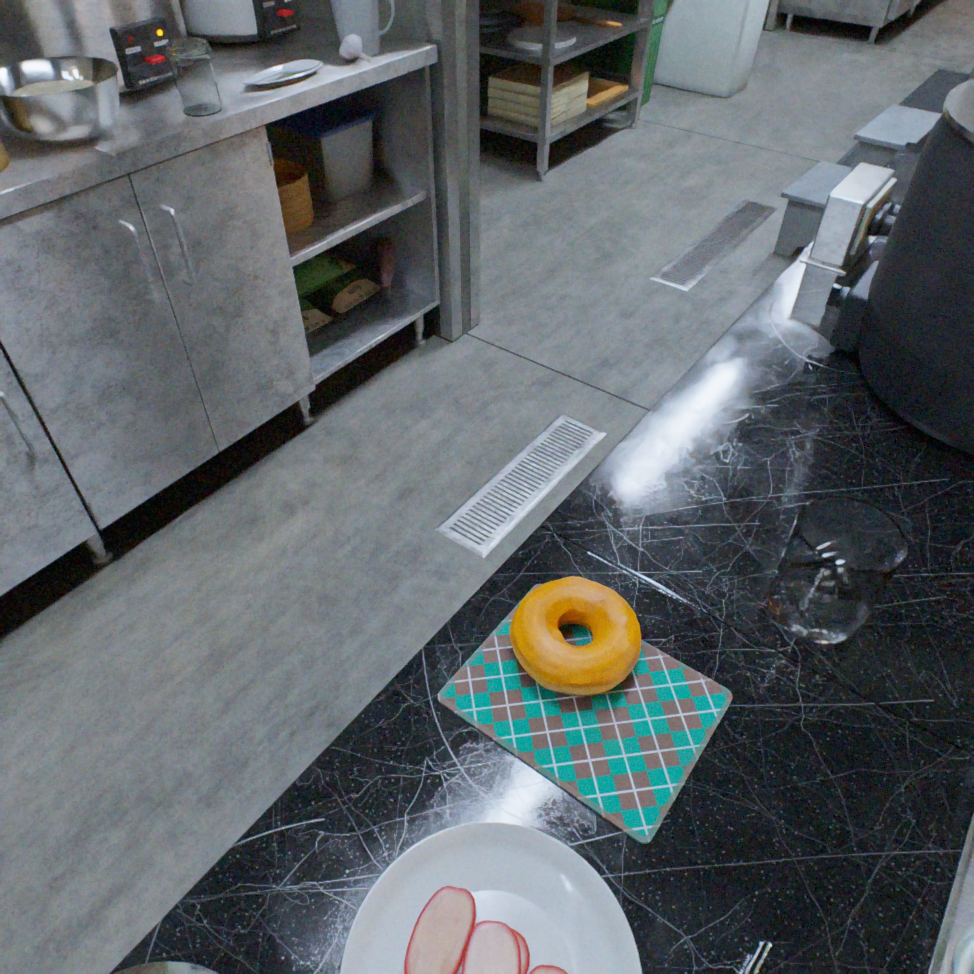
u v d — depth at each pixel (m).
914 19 5.741
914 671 0.590
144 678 1.611
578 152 3.784
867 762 0.537
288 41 1.925
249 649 1.664
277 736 1.515
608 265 2.934
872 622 0.624
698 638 0.613
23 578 1.602
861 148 2.604
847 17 5.180
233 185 1.609
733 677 0.586
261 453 2.136
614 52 4.089
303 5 2.120
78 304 1.445
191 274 1.571
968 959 0.437
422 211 2.233
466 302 2.504
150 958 0.449
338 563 1.842
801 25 5.611
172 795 1.428
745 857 0.490
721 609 0.634
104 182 1.389
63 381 1.487
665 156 3.745
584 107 3.615
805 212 2.840
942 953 0.449
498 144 3.864
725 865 0.486
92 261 1.431
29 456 1.481
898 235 0.763
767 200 3.369
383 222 2.361
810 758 0.539
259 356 1.875
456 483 2.047
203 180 1.547
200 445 1.843
